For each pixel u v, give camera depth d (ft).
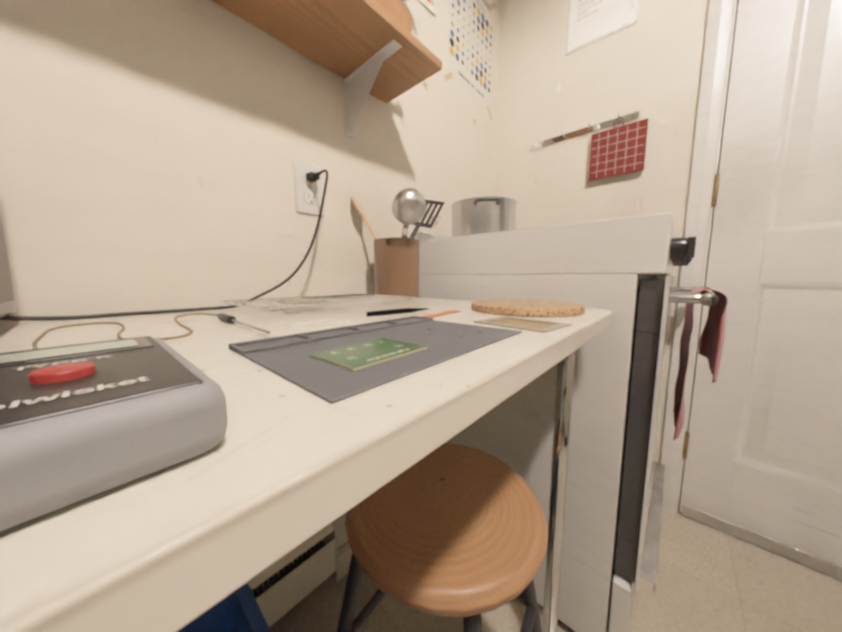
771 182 2.525
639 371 1.688
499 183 4.209
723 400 2.843
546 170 3.759
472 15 3.494
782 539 2.662
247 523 0.235
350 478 0.310
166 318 1.295
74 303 1.366
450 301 2.188
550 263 1.926
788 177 2.481
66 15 1.284
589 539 1.910
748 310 2.681
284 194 2.038
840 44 2.246
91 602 0.172
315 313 1.470
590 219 3.471
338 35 1.883
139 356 0.384
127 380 0.295
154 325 1.107
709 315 2.145
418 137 2.984
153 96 1.509
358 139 2.452
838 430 2.408
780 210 2.528
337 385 0.475
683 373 1.906
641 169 3.043
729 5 2.571
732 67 2.619
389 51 2.004
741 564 2.599
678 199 2.932
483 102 3.828
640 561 1.734
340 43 1.947
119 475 0.243
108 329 1.023
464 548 1.165
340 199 2.370
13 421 0.212
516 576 1.063
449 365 0.603
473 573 1.064
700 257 2.834
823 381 2.438
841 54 2.247
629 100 3.127
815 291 2.441
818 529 2.516
